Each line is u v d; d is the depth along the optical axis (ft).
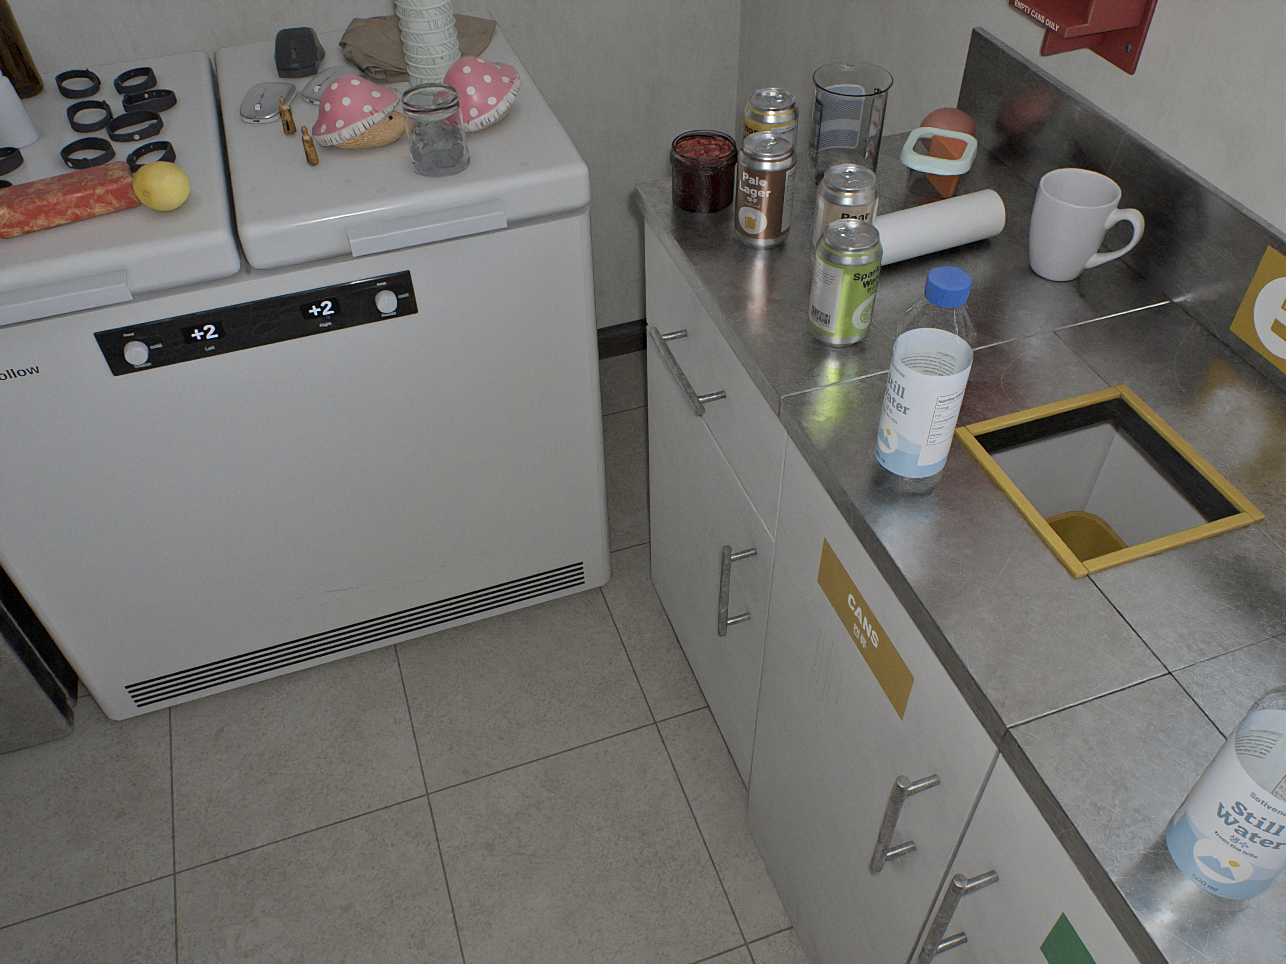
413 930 5.125
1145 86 3.679
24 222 4.129
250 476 5.040
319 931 5.129
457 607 6.193
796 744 4.284
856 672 3.456
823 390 3.419
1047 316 3.687
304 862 5.380
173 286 4.315
